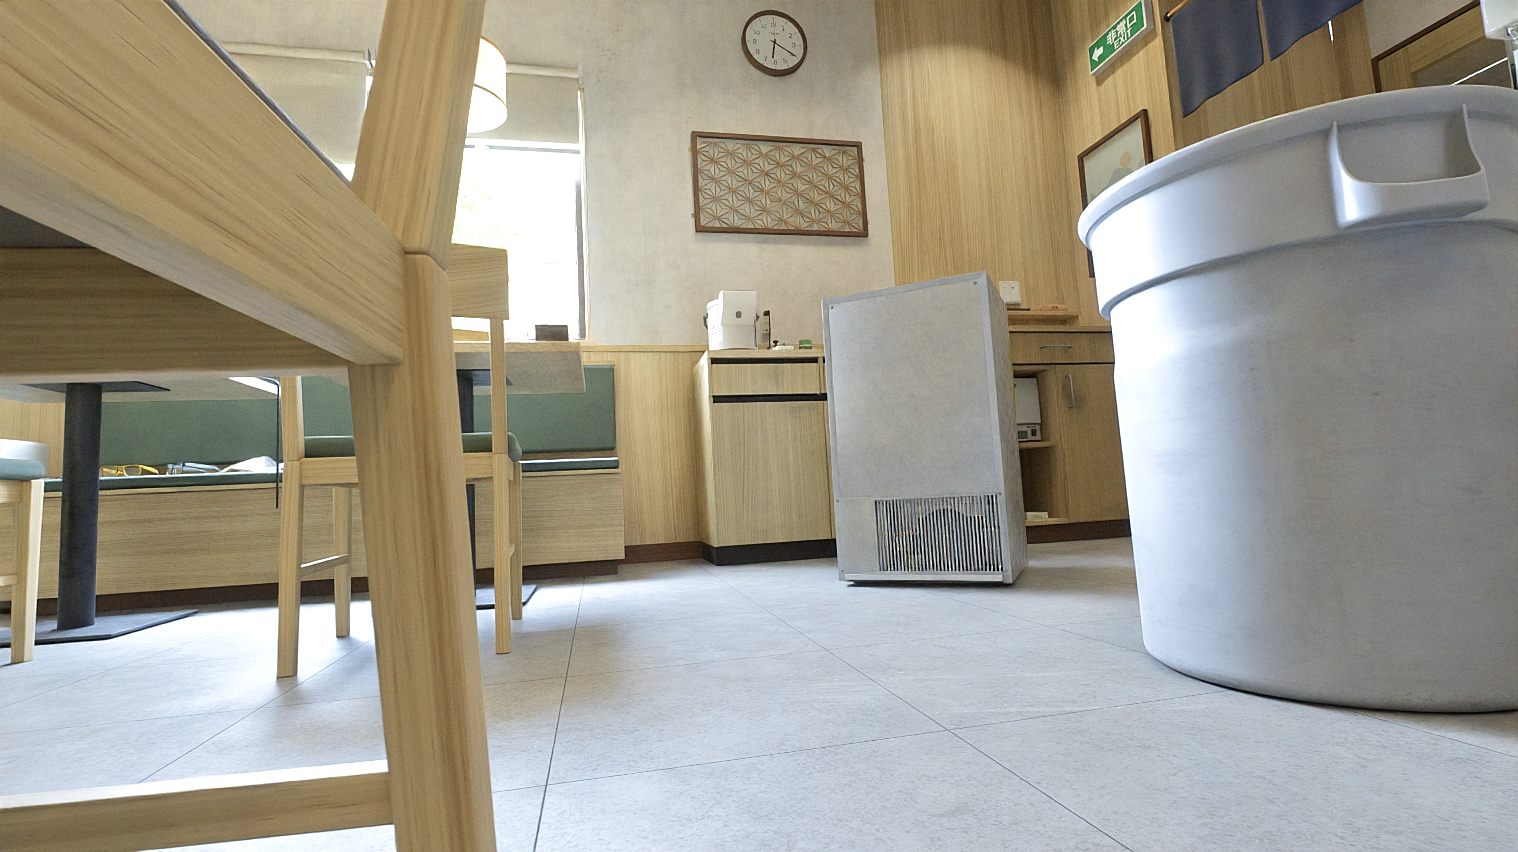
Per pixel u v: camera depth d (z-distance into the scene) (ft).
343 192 0.733
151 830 0.820
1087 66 11.861
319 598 7.822
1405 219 2.568
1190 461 3.064
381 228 0.835
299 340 0.894
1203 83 9.757
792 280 11.111
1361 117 2.625
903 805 2.061
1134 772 2.200
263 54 9.623
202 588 7.839
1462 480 2.540
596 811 2.126
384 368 0.890
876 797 2.123
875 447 6.610
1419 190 2.438
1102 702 2.892
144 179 0.440
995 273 11.918
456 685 0.865
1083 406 10.152
